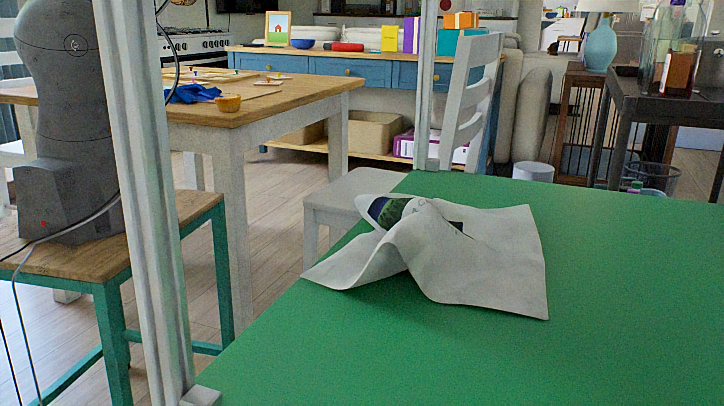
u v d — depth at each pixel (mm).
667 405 337
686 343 401
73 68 901
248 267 1537
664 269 518
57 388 1251
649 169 2957
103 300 883
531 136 3130
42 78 903
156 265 277
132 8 237
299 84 1848
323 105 1880
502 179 788
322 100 1866
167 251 288
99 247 967
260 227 2516
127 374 959
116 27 238
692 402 340
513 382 356
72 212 963
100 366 1528
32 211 961
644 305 453
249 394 340
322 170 3424
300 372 362
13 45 3415
